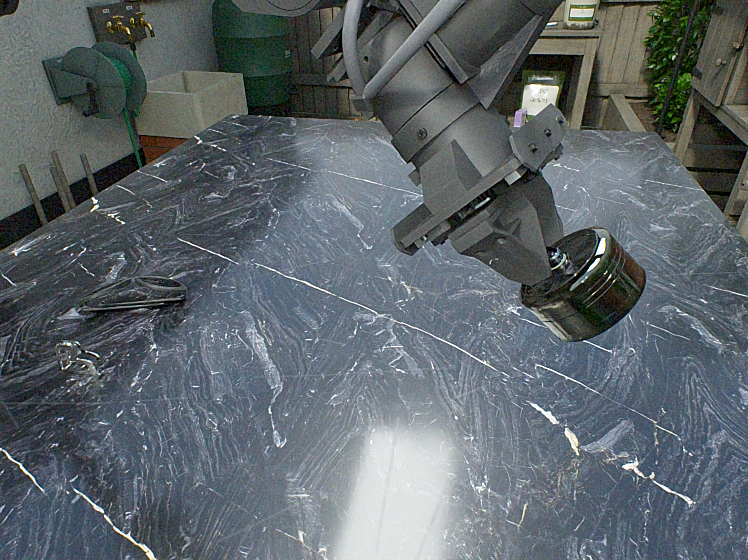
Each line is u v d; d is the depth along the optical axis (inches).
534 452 22.19
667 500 20.31
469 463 21.73
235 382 25.94
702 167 105.28
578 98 129.52
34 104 99.45
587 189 46.00
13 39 94.25
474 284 33.26
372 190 46.43
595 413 24.01
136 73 105.37
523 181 13.04
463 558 18.41
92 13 109.25
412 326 29.62
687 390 25.23
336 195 45.56
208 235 39.36
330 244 37.99
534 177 12.90
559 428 23.28
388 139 58.78
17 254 37.12
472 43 10.51
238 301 31.92
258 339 28.78
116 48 103.62
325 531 19.29
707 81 89.73
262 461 21.93
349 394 25.14
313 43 160.50
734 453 22.16
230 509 20.10
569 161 52.01
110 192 46.45
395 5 10.93
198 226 40.66
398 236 12.08
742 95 83.04
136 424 23.75
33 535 19.43
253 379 26.10
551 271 12.02
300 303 31.67
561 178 48.26
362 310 30.98
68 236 39.38
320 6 11.87
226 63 143.80
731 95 82.87
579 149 54.99
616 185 46.65
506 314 30.50
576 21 123.52
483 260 11.62
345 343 28.40
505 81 11.23
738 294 32.03
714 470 21.45
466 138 11.44
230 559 18.49
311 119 65.93
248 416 24.04
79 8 107.24
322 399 24.88
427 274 34.34
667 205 42.94
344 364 26.96
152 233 39.71
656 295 32.01
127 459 22.15
